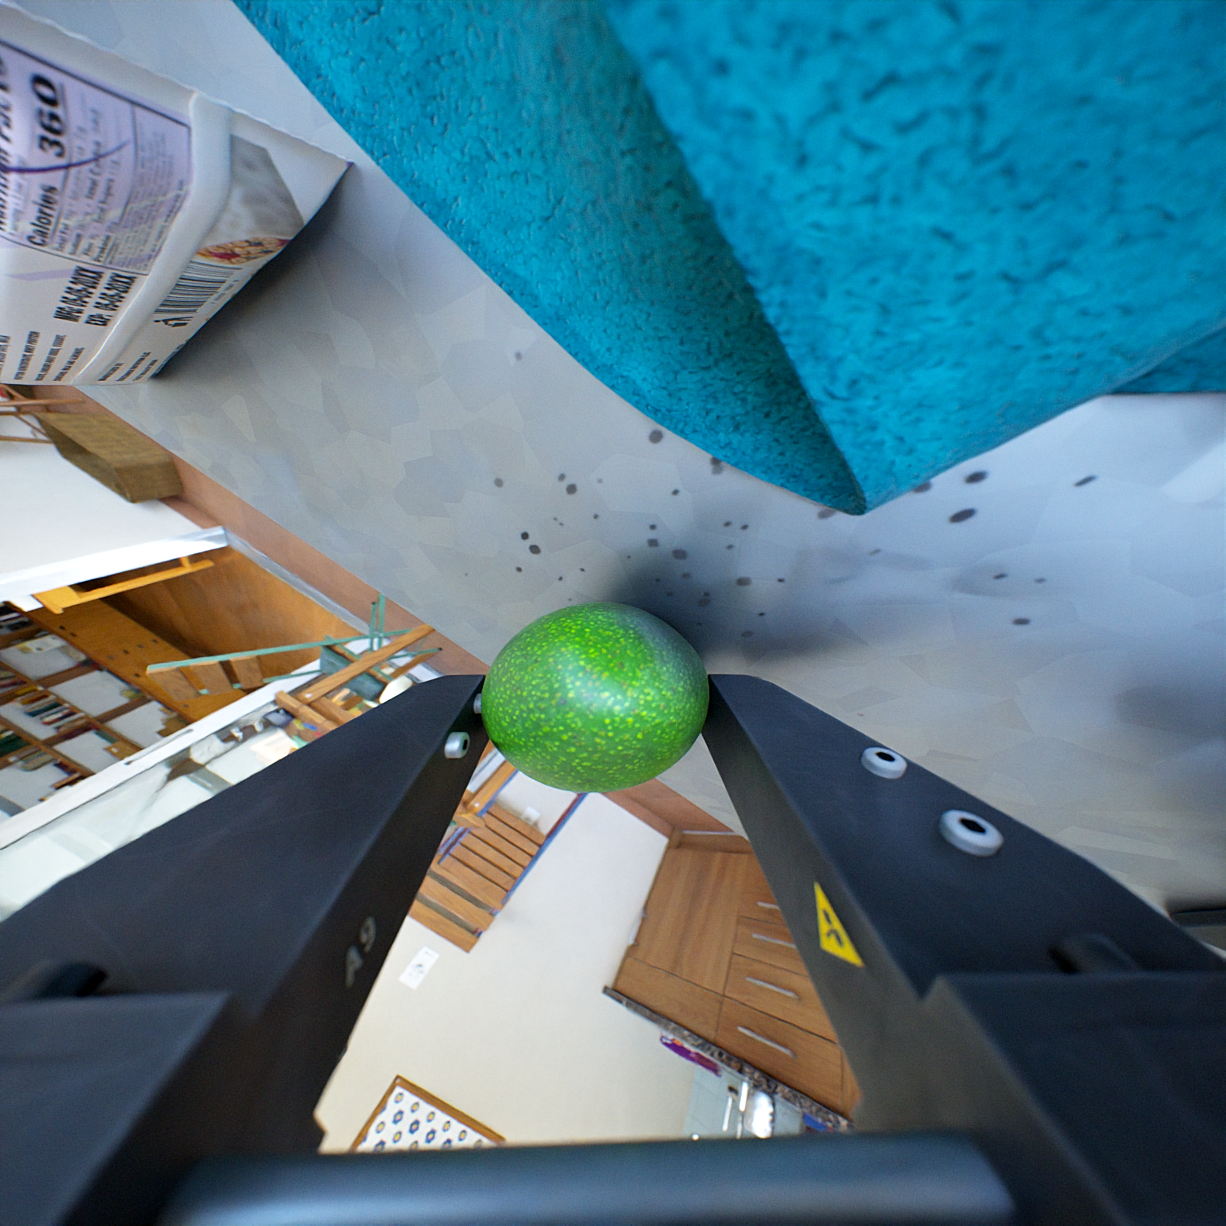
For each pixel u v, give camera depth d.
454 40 0.053
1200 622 0.064
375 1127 1.232
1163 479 0.056
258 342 0.109
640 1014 1.512
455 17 0.052
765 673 0.112
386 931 0.054
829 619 0.092
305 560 2.065
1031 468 0.061
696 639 0.115
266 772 0.064
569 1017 1.619
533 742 0.074
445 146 0.062
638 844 2.217
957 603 0.078
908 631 0.086
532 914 1.778
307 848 0.050
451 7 0.051
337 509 0.148
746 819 0.076
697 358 0.064
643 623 0.083
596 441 0.087
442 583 0.152
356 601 2.139
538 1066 1.489
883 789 0.062
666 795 2.131
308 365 0.107
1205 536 0.058
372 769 0.065
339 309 0.092
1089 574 0.066
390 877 0.055
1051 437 0.057
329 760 0.067
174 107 0.055
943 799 0.060
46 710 4.493
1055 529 0.064
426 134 0.062
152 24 0.070
